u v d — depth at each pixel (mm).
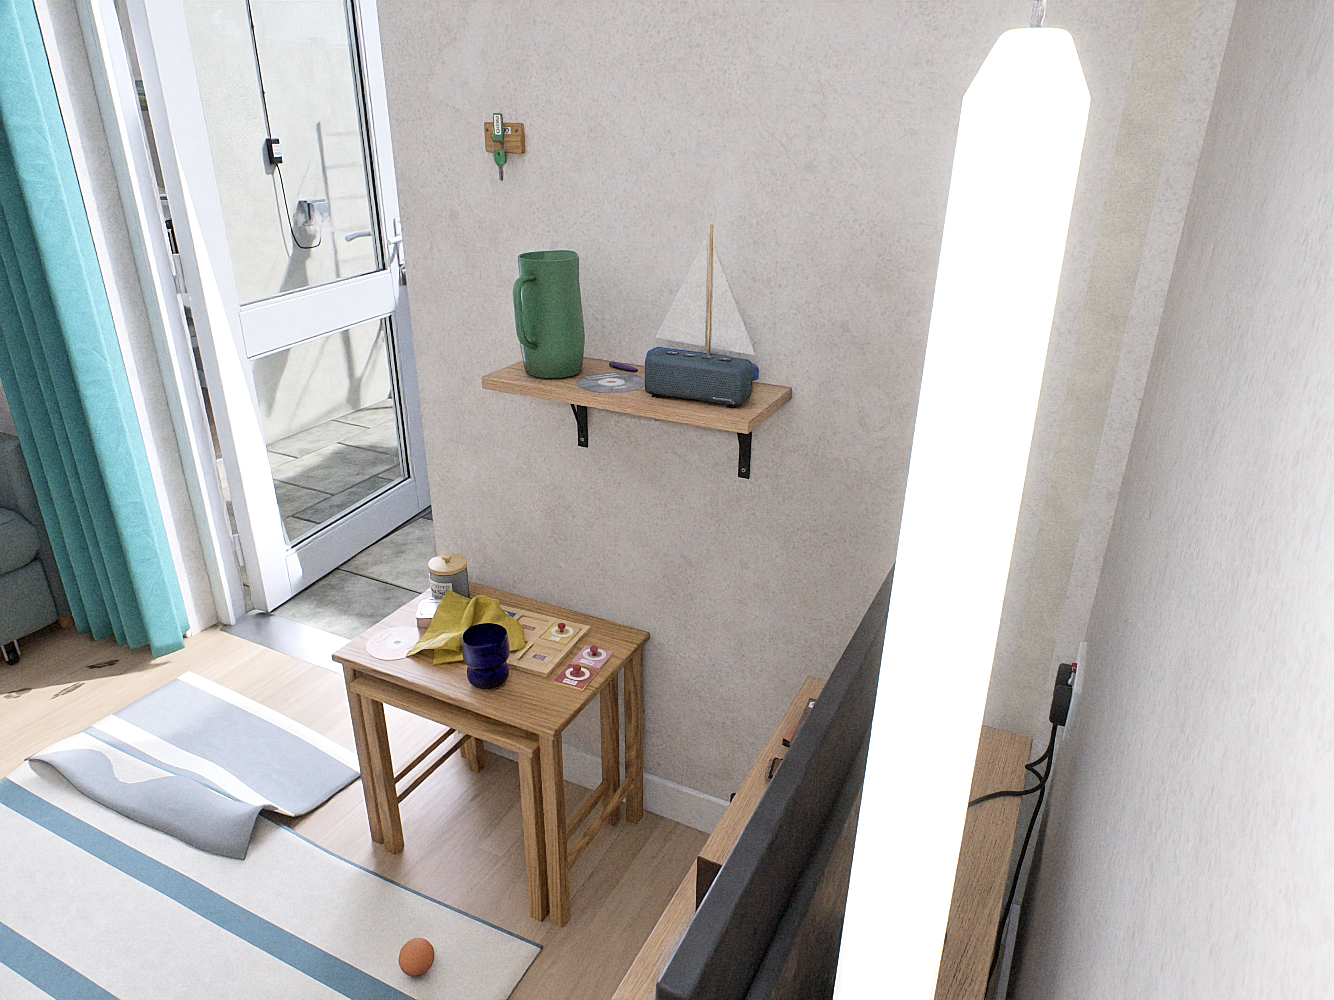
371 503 3175
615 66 1436
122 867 1858
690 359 1394
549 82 1498
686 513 1694
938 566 138
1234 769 291
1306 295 336
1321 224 336
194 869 1854
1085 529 1368
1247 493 367
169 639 2509
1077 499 1357
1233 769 293
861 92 1285
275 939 1703
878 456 1477
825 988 932
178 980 1622
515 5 1475
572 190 1552
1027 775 1569
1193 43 1094
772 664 1732
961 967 1103
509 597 1935
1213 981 263
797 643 1688
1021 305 121
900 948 170
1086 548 1378
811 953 811
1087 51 1146
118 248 2255
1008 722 1548
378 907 1772
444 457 1928
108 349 2257
